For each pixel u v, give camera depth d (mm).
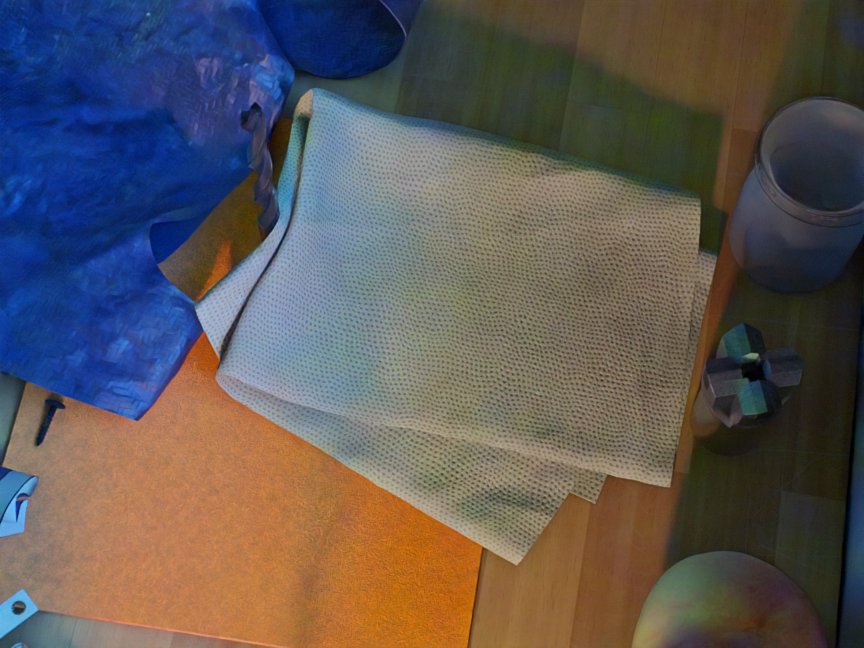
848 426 724
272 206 686
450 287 731
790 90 798
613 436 712
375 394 709
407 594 680
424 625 675
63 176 748
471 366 715
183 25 751
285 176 719
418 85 791
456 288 731
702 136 785
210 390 715
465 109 786
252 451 704
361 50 795
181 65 753
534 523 694
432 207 745
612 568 692
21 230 731
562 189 744
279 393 700
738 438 694
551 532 698
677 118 789
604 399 717
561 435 707
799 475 713
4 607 668
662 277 740
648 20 812
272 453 704
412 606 678
